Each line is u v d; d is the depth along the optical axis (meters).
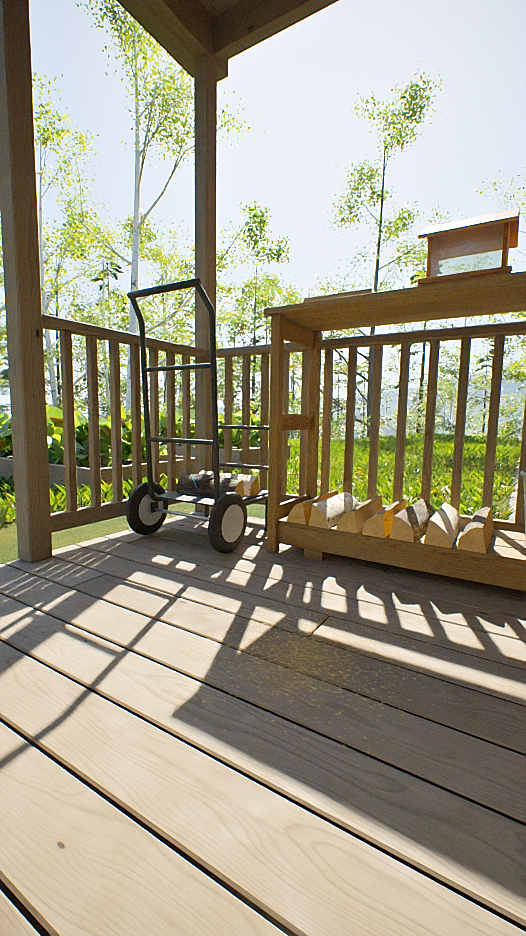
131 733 0.748
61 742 0.725
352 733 0.755
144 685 0.881
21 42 1.421
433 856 0.545
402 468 1.870
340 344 1.936
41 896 0.493
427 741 0.739
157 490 1.998
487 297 1.377
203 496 1.943
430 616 1.209
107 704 0.821
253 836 0.567
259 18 2.054
